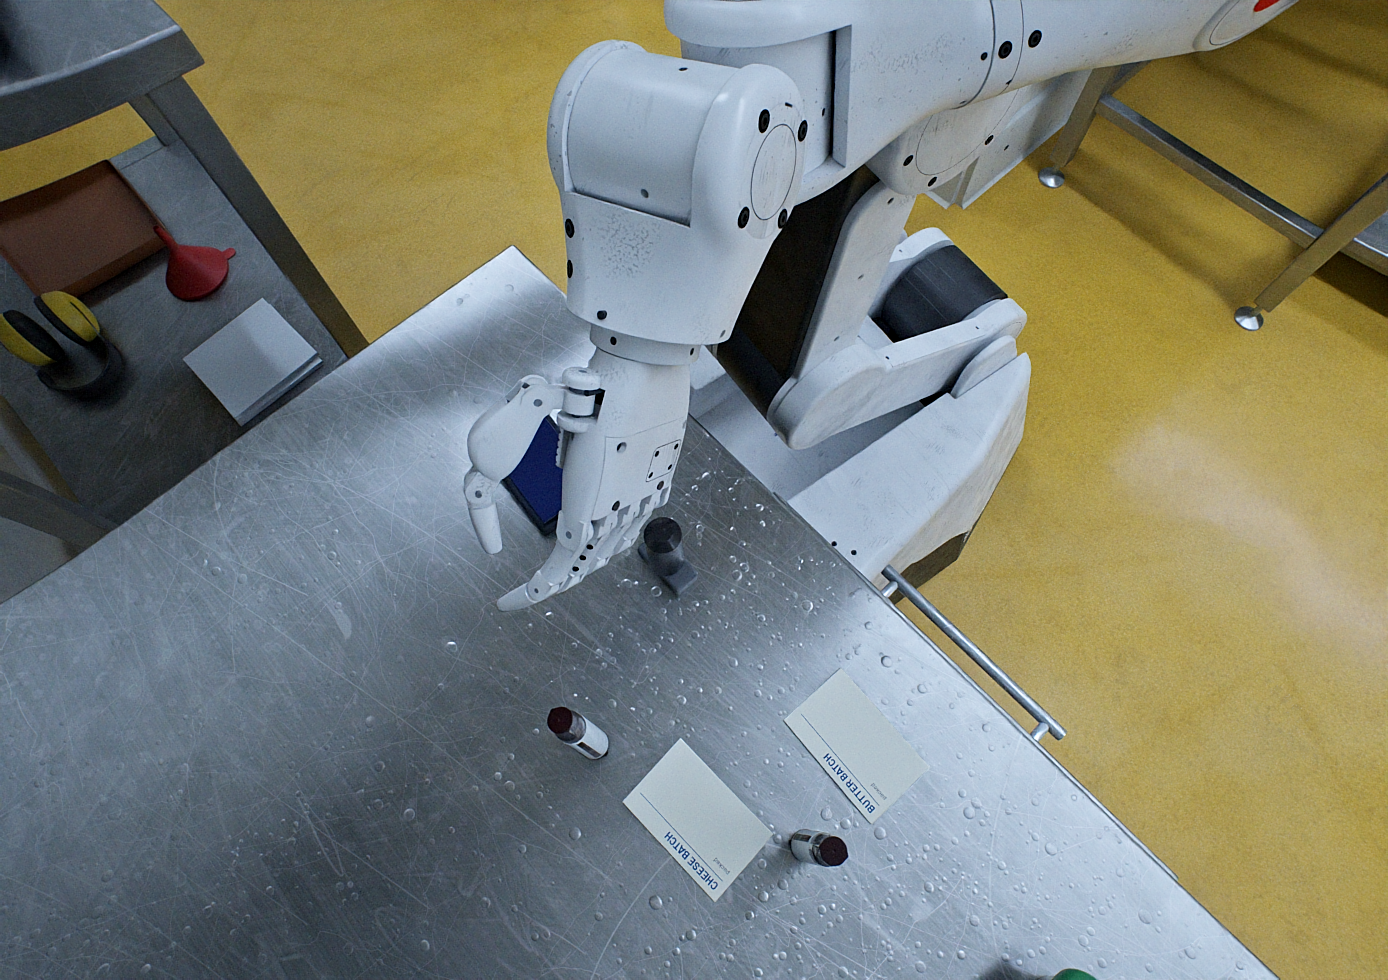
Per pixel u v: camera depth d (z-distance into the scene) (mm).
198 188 1530
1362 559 1484
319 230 1813
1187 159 1557
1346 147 1885
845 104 375
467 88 1988
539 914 504
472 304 690
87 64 754
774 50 345
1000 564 1486
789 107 325
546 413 362
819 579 589
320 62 2035
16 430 1454
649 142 321
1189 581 1470
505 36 2063
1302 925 1252
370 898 508
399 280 1754
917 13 364
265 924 502
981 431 1173
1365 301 1713
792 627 575
